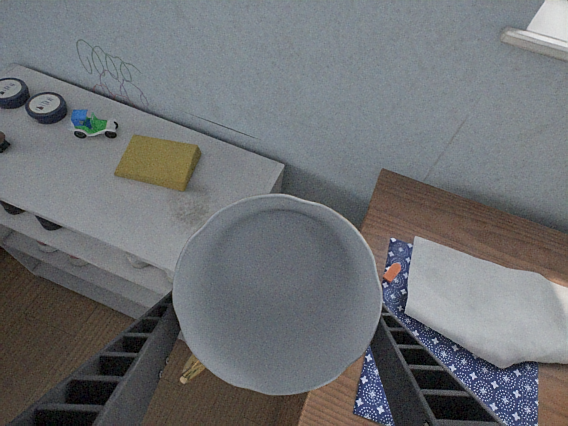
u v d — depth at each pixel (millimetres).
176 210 733
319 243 212
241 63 679
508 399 466
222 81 730
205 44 677
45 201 716
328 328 184
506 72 520
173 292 158
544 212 680
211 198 757
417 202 625
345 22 550
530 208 685
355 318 169
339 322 179
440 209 622
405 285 537
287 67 648
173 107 846
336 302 193
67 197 725
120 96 889
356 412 440
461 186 706
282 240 215
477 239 596
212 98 776
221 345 172
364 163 755
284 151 818
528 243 601
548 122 551
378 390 456
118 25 721
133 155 763
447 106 592
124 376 115
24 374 1099
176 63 739
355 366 471
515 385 476
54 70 909
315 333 188
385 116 649
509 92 539
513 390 472
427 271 551
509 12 465
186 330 162
